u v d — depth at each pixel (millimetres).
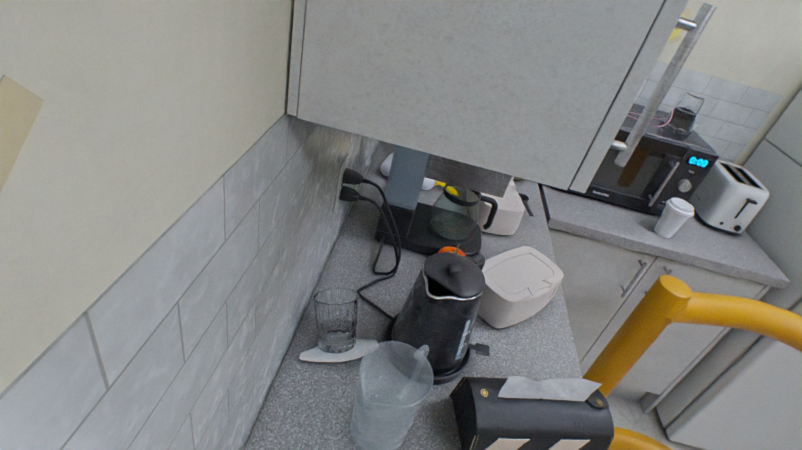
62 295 212
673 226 1530
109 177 223
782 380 1643
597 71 403
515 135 447
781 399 1699
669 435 1933
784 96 1767
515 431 713
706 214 1704
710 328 1729
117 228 241
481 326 1021
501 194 1044
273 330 687
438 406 831
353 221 1232
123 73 214
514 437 714
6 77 155
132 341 283
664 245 1520
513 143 452
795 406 1711
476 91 427
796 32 1640
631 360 1146
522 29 392
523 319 1048
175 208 297
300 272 782
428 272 795
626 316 1749
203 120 303
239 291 471
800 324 1084
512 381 713
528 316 1055
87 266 225
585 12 378
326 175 786
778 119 1793
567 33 389
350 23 407
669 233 1551
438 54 413
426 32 403
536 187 1655
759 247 1672
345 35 414
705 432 1867
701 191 1768
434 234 1195
